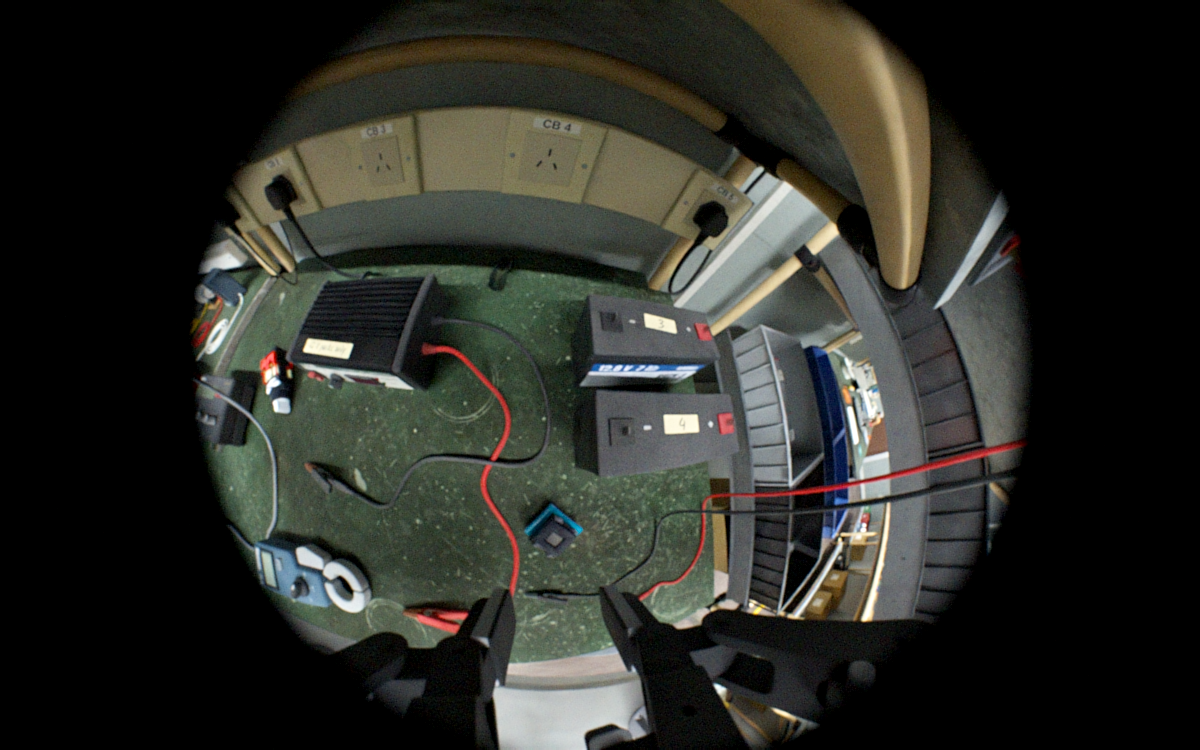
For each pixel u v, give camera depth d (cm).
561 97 12.0
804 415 50.8
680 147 18.8
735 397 50.2
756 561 30.8
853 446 57.2
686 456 16.0
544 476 19.5
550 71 8.7
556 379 24.7
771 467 37.1
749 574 29.0
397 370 12.2
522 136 10.6
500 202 24.0
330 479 7.3
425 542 10.8
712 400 19.5
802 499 42.8
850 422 64.3
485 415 19.9
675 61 5.3
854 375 97.4
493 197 22.9
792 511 8.0
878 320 17.5
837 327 69.4
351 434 11.3
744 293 48.7
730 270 41.3
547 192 16.4
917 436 8.9
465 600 9.1
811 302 51.6
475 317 23.9
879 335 17.4
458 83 6.7
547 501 18.4
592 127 11.0
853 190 6.0
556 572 14.6
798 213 25.0
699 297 50.2
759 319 61.0
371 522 8.5
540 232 30.6
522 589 12.3
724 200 17.6
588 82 10.6
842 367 88.5
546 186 15.7
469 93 8.3
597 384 24.9
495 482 17.3
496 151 11.6
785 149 10.3
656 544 19.1
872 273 18.2
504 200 23.9
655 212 20.3
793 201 23.1
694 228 21.4
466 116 7.6
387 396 15.4
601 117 15.1
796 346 56.4
